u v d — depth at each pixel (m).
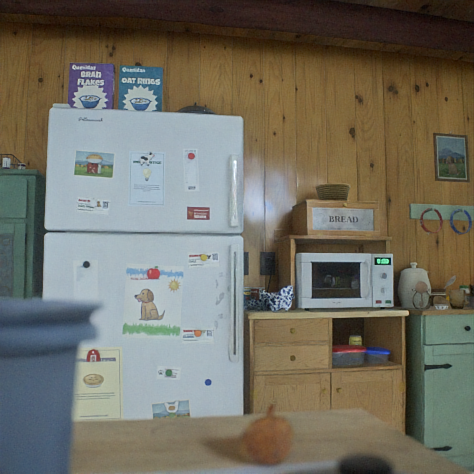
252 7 2.351
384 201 2.939
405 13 2.496
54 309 0.252
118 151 1.917
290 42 2.904
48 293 1.836
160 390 1.884
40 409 0.261
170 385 1.892
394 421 2.363
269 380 2.270
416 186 2.984
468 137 3.073
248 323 2.302
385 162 2.961
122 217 1.903
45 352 0.262
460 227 3.019
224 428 0.529
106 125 1.916
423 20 2.506
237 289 1.910
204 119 1.986
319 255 2.426
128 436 0.497
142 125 1.940
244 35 2.837
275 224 2.812
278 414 0.586
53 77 2.650
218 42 2.826
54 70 2.653
